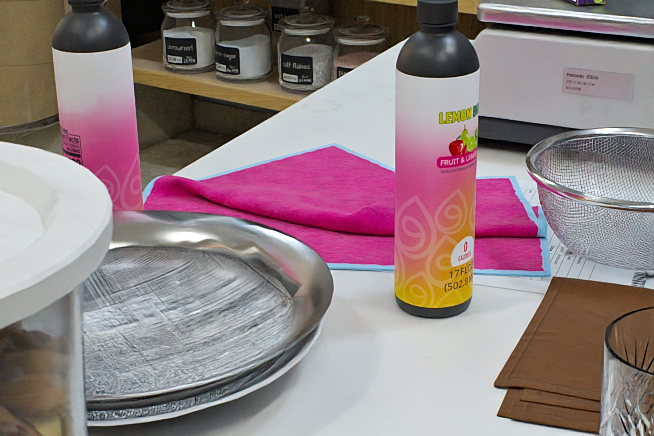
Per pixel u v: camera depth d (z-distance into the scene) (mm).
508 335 837
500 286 903
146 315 852
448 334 840
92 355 805
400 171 833
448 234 836
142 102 3111
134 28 3118
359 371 797
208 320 840
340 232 992
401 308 873
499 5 1109
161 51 3030
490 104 1137
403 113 815
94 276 887
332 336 840
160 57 2982
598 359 796
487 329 845
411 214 836
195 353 803
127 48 884
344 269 936
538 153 955
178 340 820
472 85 806
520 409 747
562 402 752
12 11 2626
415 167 822
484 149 1168
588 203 870
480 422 740
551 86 1105
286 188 1077
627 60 1066
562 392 760
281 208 1012
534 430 731
